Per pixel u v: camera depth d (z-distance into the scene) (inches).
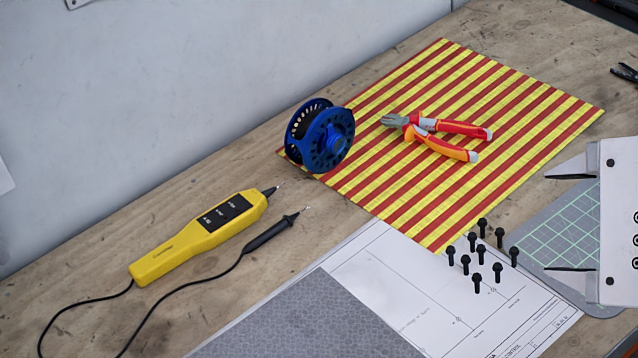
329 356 38.85
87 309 43.01
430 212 44.59
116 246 46.04
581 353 37.16
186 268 44.18
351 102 52.19
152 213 47.56
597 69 51.46
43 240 46.48
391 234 43.95
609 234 22.51
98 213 48.03
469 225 43.54
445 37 56.00
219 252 44.69
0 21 38.96
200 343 40.51
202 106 49.11
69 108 43.59
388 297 41.00
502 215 43.84
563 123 48.19
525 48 53.96
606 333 37.72
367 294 41.31
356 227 44.66
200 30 46.46
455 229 43.48
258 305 41.73
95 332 41.84
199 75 47.90
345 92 53.14
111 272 44.68
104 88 44.36
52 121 43.32
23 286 44.78
